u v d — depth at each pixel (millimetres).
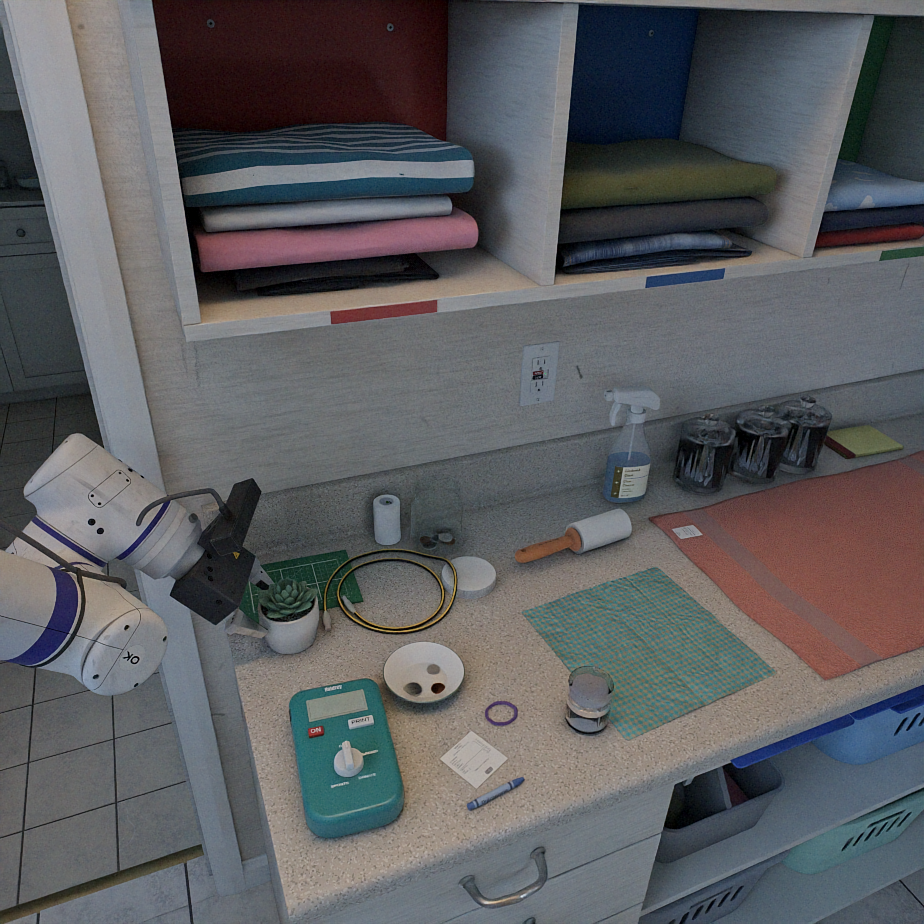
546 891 1006
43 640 739
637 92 1144
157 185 723
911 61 1245
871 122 1331
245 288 810
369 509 1306
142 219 974
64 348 3576
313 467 1250
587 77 1103
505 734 962
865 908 1696
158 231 946
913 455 1598
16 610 707
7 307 3400
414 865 816
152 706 2121
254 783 1503
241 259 781
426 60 1007
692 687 1036
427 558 1262
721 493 1459
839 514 1403
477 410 1323
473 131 982
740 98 1077
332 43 954
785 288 1467
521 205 897
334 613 1143
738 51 1065
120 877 1703
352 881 796
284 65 945
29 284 3390
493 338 1265
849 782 1427
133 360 1041
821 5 845
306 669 1045
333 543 1290
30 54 843
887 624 1150
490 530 1335
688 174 936
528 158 862
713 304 1416
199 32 894
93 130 907
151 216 977
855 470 1538
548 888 1004
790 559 1282
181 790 1899
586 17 1061
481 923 980
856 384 1669
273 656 1064
